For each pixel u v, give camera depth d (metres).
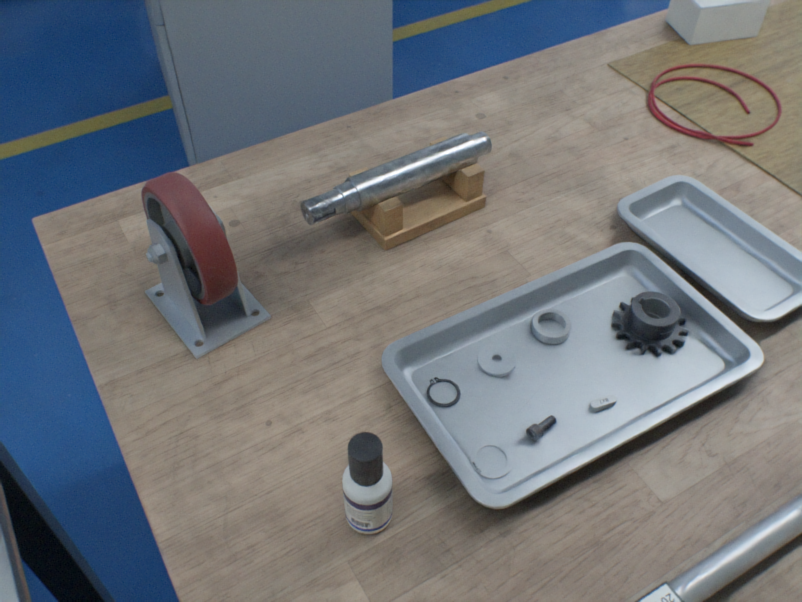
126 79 2.689
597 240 0.796
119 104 2.582
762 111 0.950
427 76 2.690
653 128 0.931
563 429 0.635
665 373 0.674
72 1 3.095
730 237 0.791
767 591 0.545
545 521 0.582
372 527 0.565
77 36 2.899
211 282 0.636
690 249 0.781
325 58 2.130
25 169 2.342
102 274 0.766
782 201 0.836
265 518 0.585
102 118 2.525
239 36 1.998
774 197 0.841
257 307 0.729
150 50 2.825
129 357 0.694
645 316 0.681
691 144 0.908
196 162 2.223
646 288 0.744
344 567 0.559
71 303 0.740
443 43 2.845
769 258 0.764
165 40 1.937
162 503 0.595
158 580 1.465
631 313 0.690
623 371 0.675
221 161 0.892
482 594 0.545
